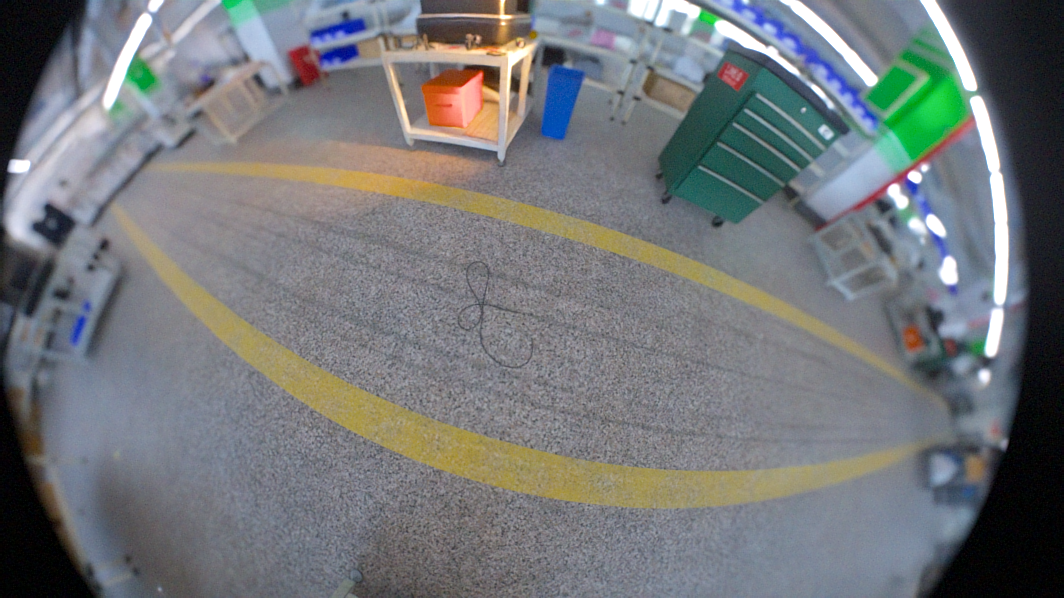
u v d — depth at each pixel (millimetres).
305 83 2018
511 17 695
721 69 648
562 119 1304
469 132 1168
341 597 285
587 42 1316
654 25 1131
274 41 1342
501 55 702
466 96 1038
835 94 603
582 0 966
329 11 1082
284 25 1315
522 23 792
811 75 708
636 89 1578
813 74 623
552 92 1151
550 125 1371
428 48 729
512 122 1266
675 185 1063
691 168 938
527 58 965
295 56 1633
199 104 822
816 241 1275
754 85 489
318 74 2058
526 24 830
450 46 778
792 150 583
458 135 1151
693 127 902
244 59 1424
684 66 1190
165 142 1326
